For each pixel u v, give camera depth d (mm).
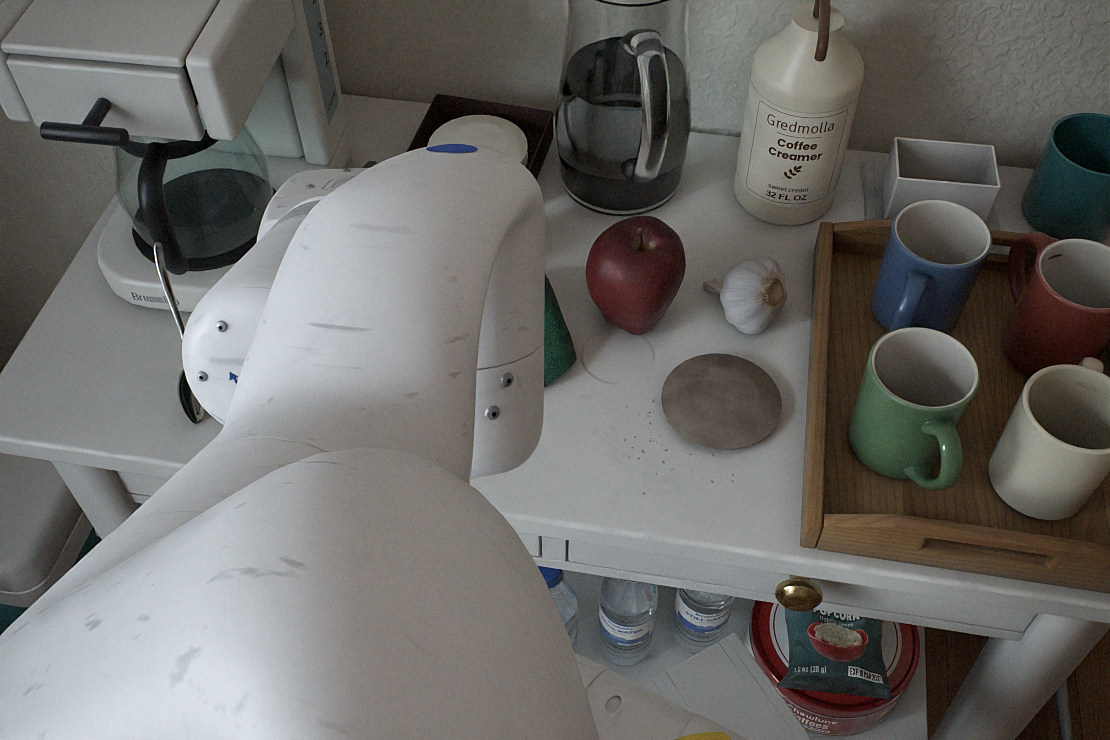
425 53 1060
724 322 901
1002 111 996
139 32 733
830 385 848
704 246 956
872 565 760
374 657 178
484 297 365
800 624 1212
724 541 772
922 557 750
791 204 948
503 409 456
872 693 1183
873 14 945
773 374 866
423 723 175
